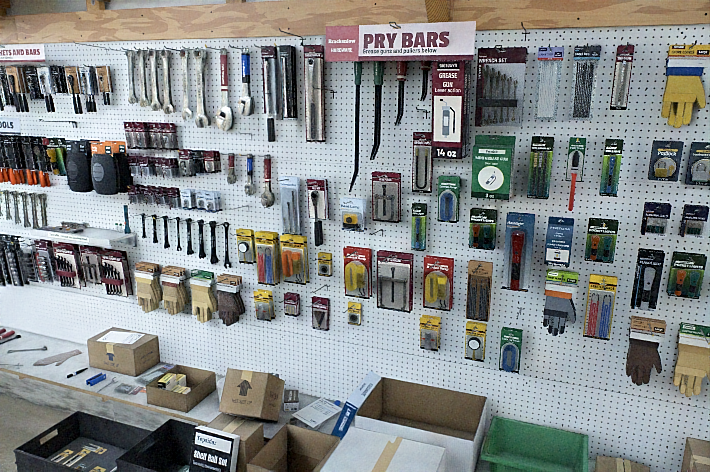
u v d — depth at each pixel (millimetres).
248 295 2949
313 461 2449
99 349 3148
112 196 3151
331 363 2847
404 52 2168
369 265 2615
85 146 2954
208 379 2902
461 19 2242
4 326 3745
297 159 2671
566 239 2146
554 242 2167
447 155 2256
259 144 2730
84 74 2948
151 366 3206
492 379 2543
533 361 2454
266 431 2613
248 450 2400
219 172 2851
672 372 2256
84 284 3363
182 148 2904
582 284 2308
